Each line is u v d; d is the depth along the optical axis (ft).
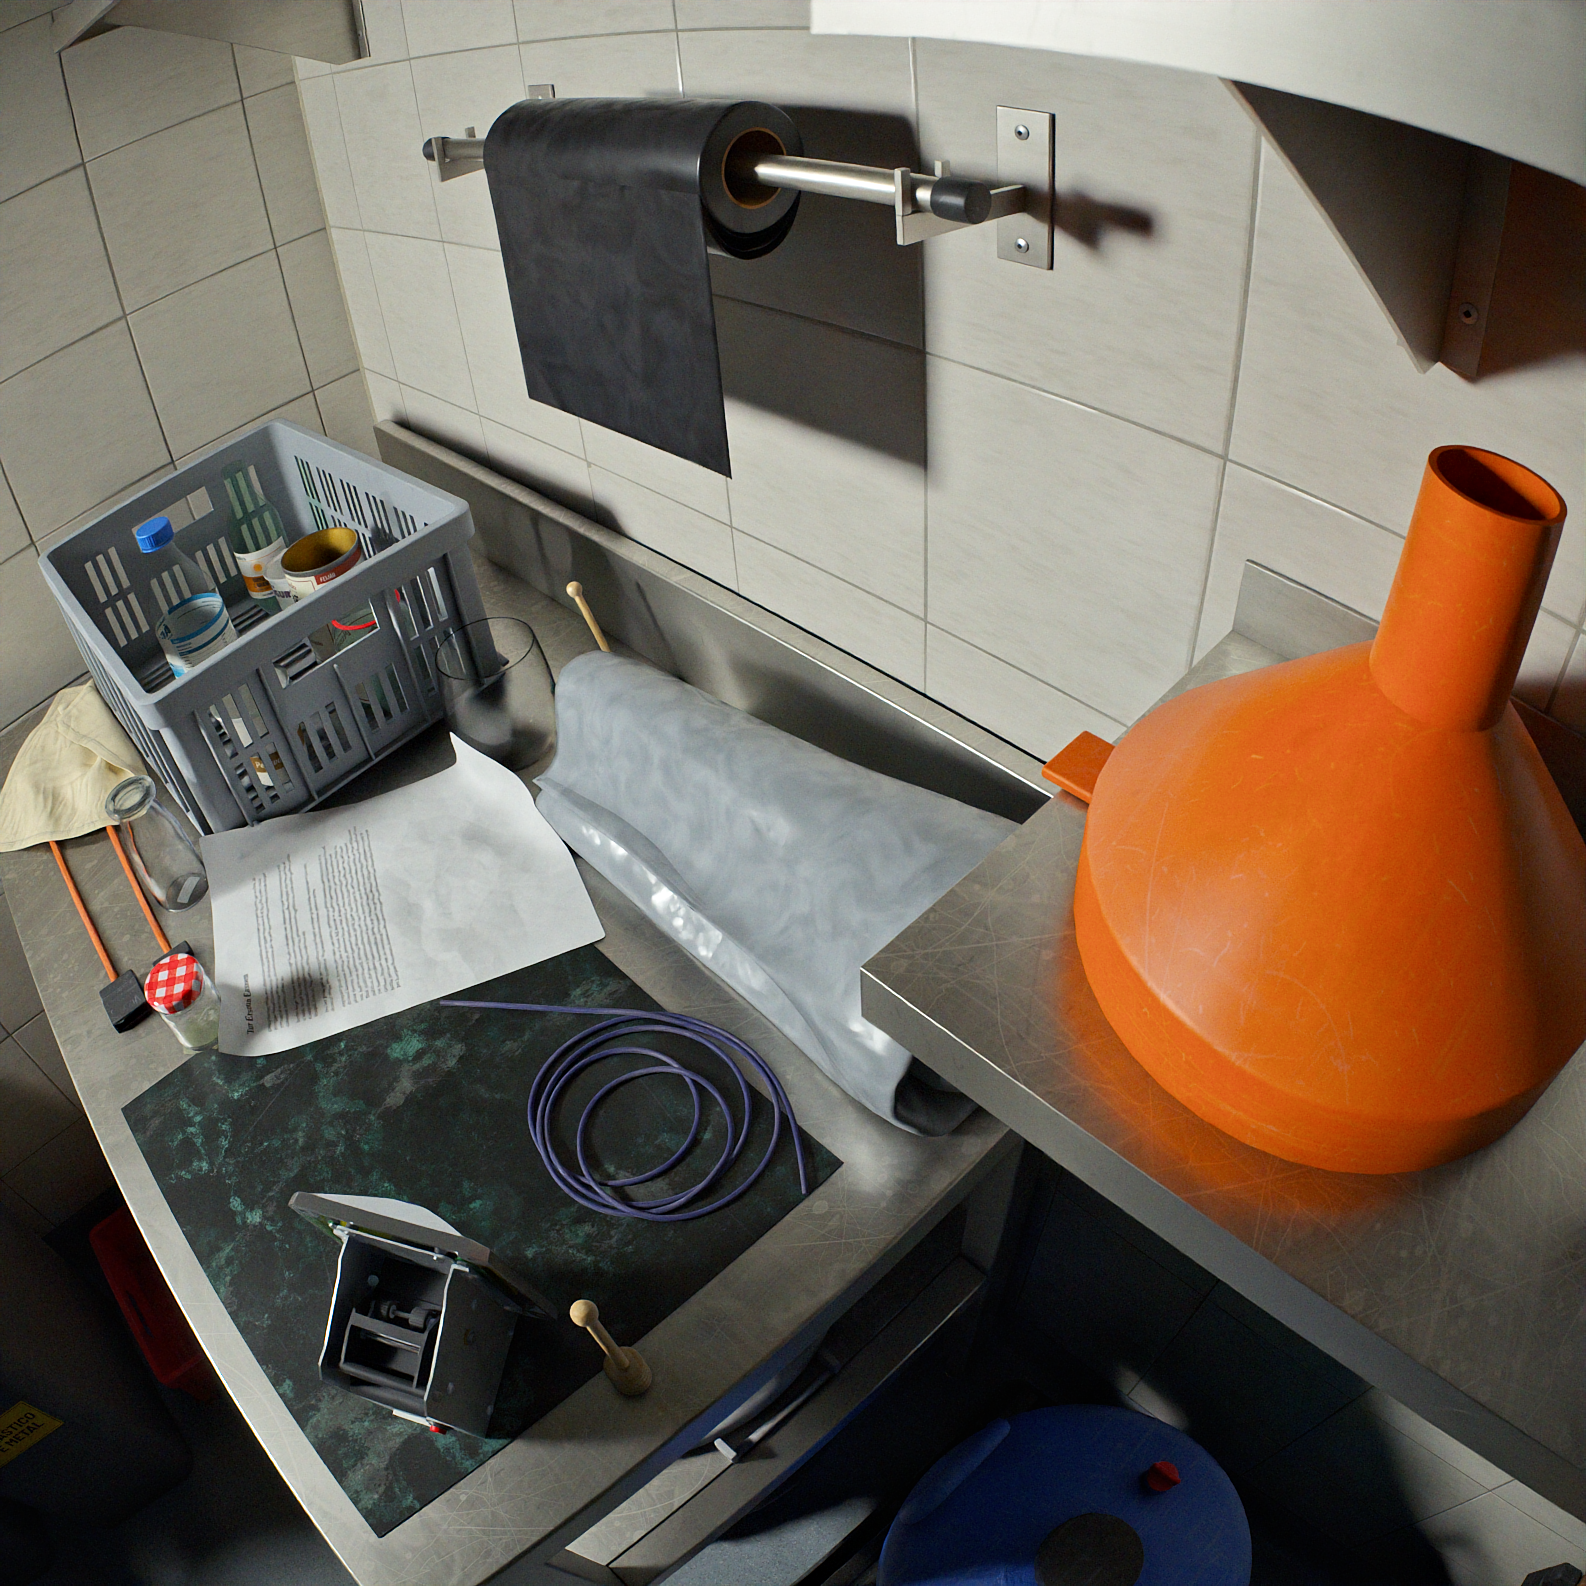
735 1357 1.682
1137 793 1.175
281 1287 1.777
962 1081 1.211
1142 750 1.231
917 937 1.268
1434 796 0.908
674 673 2.982
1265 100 0.562
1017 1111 1.154
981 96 1.405
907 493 2.059
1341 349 1.246
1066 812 1.391
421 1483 1.512
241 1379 1.637
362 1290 1.549
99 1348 3.681
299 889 2.514
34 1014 3.810
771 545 2.480
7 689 3.202
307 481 3.361
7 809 2.829
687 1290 1.774
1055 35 0.471
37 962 2.384
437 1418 1.411
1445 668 0.871
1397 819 0.922
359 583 2.490
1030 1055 1.141
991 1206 2.867
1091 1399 3.886
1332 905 0.947
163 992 2.072
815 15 0.567
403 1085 2.105
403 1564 1.402
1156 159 1.275
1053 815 1.389
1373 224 0.785
